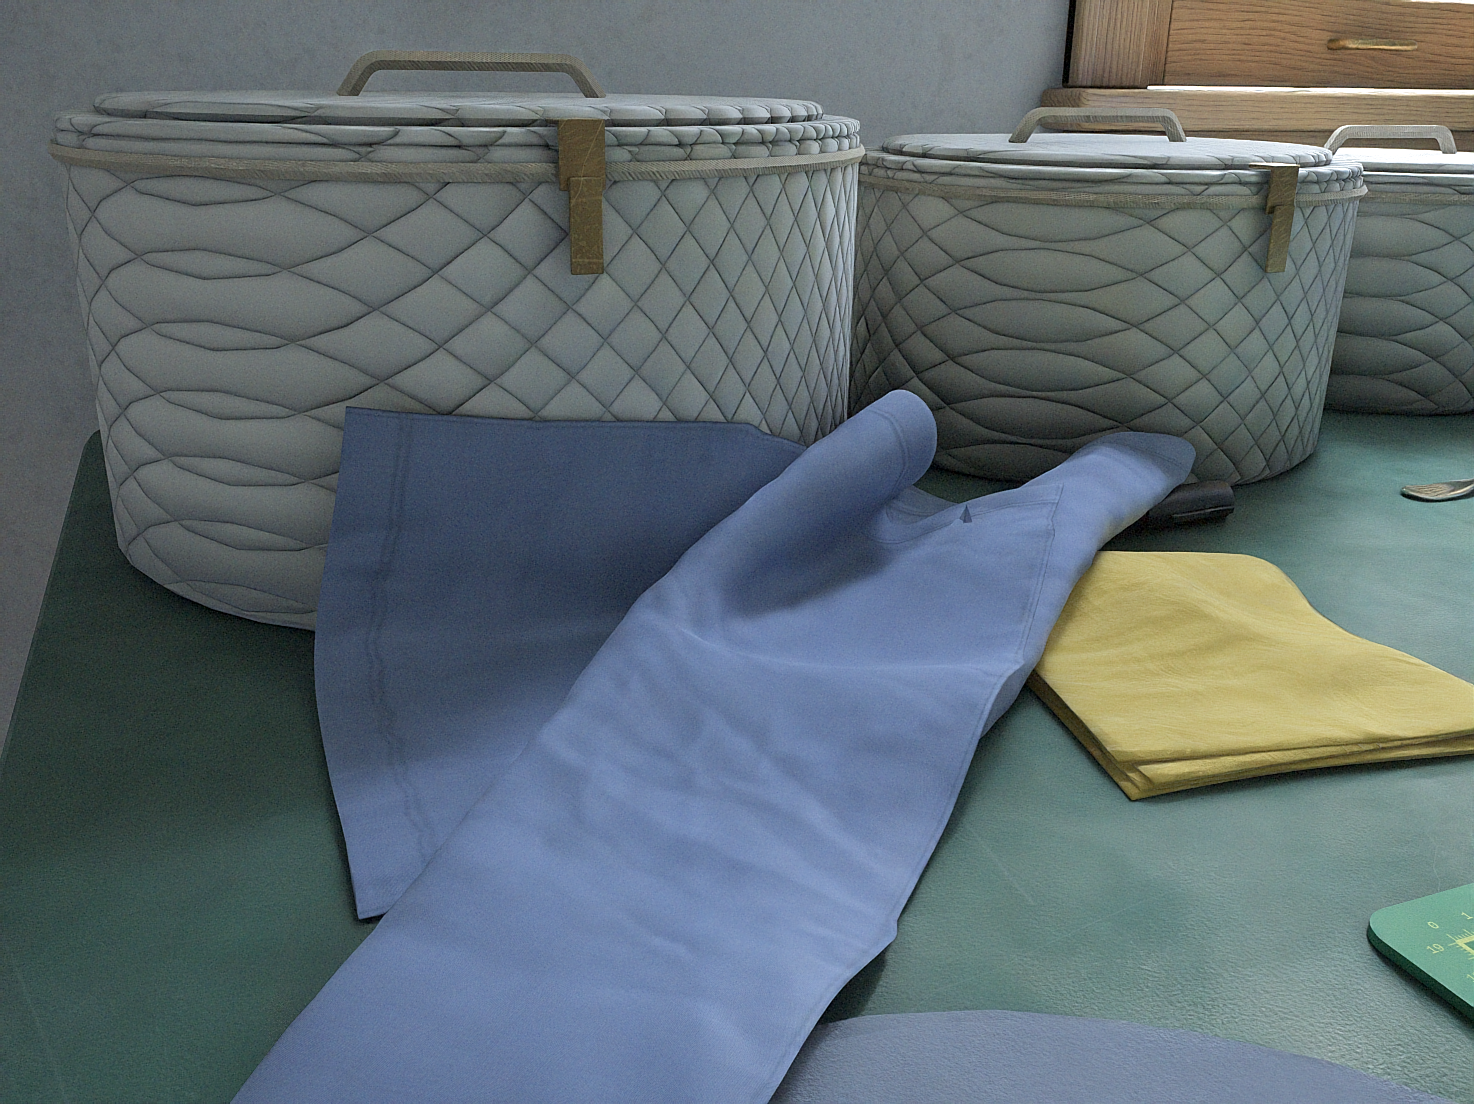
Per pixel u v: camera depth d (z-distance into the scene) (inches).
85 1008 10.26
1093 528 17.52
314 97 18.07
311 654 16.50
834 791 12.94
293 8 27.22
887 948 11.10
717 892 11.33
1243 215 21.75
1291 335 23.09
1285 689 15.33
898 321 24.47
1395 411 29.21
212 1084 9.51
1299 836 12.84
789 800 12.84
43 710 14.97
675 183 15.78
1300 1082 8.95
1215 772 13.63
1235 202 21.50
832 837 12.32
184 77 26.89
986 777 13.84
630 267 15.81
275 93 20.34
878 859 12.06
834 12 31.53
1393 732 14.43
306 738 14.43
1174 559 18.36
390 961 9.86
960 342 23.45
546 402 15.96
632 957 9.98
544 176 14.98
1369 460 25.67
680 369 16.61
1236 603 17.65
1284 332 22.93
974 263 22.87
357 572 15.70
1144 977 10.79
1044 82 34.23
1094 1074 8.99
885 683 14.24
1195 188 21.43
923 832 12.47
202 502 16.89
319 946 11.02
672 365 16.52
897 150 24.83
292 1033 9.19
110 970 10.69
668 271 16.09
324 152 14.72
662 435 16.66
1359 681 15.45
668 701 14.23
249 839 12.53
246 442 16.23
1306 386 23.94
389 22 27.98
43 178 26.55
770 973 9.56
